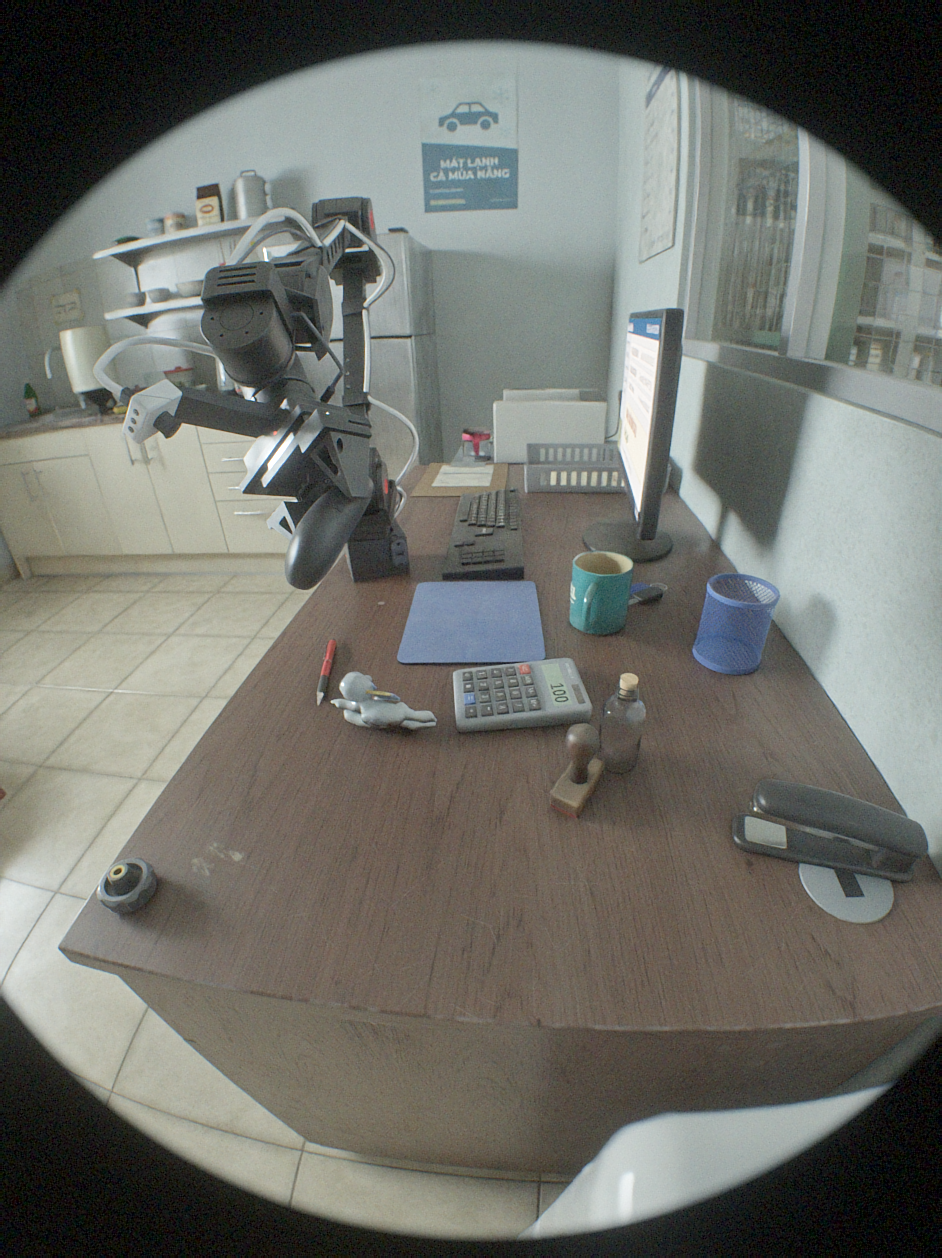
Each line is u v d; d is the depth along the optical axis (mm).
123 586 2621
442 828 443
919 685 427
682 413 1205
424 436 2265
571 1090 415
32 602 2506
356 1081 454
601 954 348
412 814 456
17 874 1173
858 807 377
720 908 372
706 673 622
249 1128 765
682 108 1022
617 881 396
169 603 2435
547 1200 680
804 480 642
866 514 510
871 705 498
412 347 1979
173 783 487
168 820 449
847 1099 101
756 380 781
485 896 389
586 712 542
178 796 473
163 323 2474
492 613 749
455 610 759
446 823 447
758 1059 356
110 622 2294
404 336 2035
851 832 367
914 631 436
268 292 386
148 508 2450
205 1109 784
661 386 620
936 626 407
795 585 668
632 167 1700
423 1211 665
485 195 2103
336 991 329
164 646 2105
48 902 1117
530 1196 688
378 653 674
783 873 393
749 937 351
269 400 404
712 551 934
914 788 425
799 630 656
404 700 591
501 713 544
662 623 723
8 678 1923
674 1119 106
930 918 345
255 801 470
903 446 446
